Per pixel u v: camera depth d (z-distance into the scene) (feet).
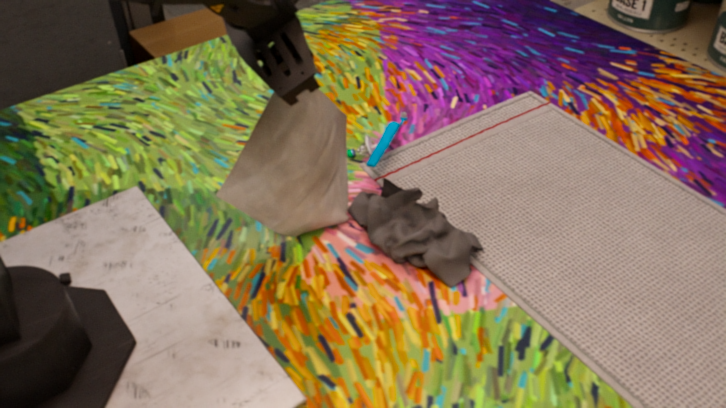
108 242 2.819
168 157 3.318
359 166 3.229
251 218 2.975
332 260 2.775
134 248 2.789
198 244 2.863
